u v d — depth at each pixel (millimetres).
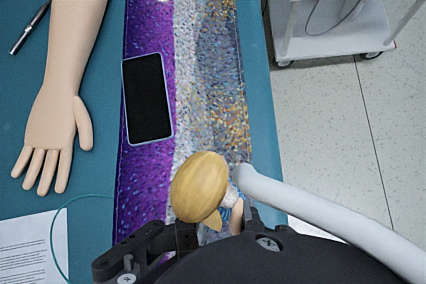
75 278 425
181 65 509
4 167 489
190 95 490
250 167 59
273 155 450
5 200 472
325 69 1236
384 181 1080
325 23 1142
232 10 531
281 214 424
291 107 1203
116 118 493
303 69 1247
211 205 154
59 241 443
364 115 1161
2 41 569
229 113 473
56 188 449
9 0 599
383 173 1089
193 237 165
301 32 1142
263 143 454
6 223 460
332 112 1178
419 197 1051
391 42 1088
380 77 1200
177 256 156
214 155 157
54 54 483
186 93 492
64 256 435
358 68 1222
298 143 1156
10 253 445
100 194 458
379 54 1186
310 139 1156
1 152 498
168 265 148
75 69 489
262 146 452
